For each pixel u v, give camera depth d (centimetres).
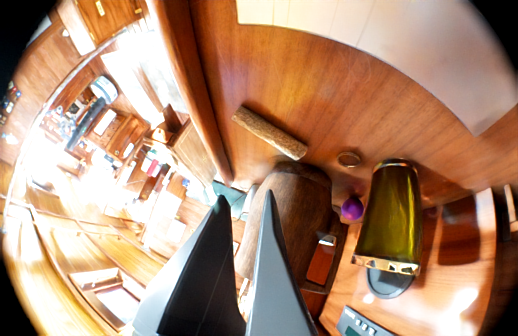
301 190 19.1
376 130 11.6
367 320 17.7
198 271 6.0
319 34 5.9
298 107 13.3
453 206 12.1
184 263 5.6
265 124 15.9
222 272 7.7
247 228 21.0
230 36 8.4
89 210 163.9
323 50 7.6
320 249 41.3
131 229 234.7
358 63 7.3
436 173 11.2
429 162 10.7
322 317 31.6
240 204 244.7
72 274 42.5
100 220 172.4
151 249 208.6
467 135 5.6
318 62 8.6
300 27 5.9
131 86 142.2
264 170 29.8
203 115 15.9
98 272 70.9
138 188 306.5
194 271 5.8
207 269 6.6
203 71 12.3
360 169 17.8
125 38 69.8
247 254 18.6
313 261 40.0
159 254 208.0
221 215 8.5
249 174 34.8
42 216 50.0
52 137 117.1
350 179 21.0
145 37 72.3
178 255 6.0
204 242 6.8
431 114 7.0
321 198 19.4
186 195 248.5
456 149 7.3
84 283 52.4
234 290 8.4
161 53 90.2
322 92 10.8
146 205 428.2
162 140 93.4
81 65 42.7
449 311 5.5
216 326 6.1
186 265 5.5
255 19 6.0
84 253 77.3
